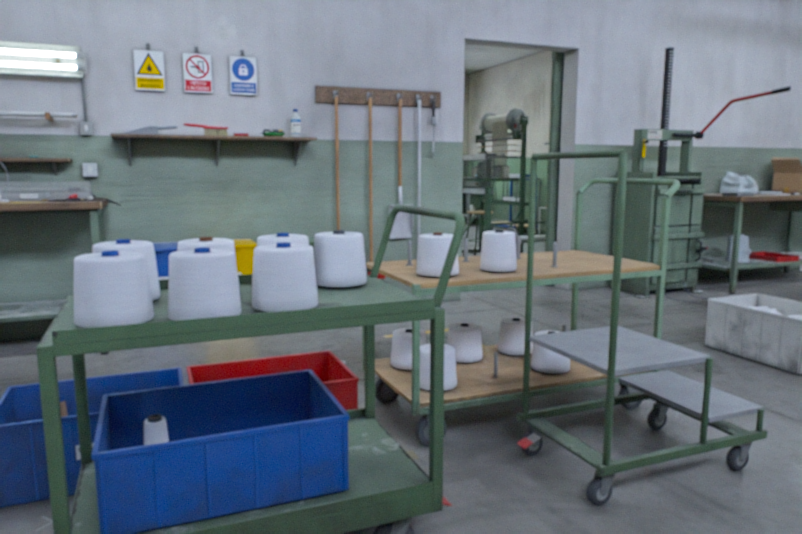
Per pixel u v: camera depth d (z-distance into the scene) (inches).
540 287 224.20
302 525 59.57
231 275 56.70
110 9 152.71
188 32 160.07
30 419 91.09
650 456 78.25
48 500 79.44
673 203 203.32
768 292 214.57
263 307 59.29
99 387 94.04
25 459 77.54
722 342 144.00
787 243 253.60
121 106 156.71
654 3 214.14
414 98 185.18
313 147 176.64
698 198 207.14
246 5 164.42
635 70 215.21
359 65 178.24
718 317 144.62
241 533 57.39
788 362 129.24
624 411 108.62
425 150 189.80
